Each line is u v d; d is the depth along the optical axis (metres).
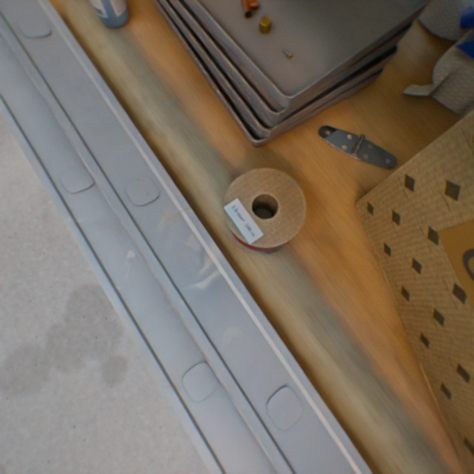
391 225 0.375
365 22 0.408
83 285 0.657
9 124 0.319
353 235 0.445
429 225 0.307
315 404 0.263
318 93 0.409
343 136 0.478
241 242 0.419
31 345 0.629
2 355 0.625
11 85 0.340
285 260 0.436
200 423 0.262
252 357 0.267
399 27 0.389
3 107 0.324
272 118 0.398
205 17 0.389
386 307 0.422
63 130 0.325
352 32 0.404
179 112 0.489
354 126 0.485
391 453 0.382
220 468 0.251
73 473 0.579
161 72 0.506
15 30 0.336
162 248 0.284
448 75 0.461
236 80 0.417
